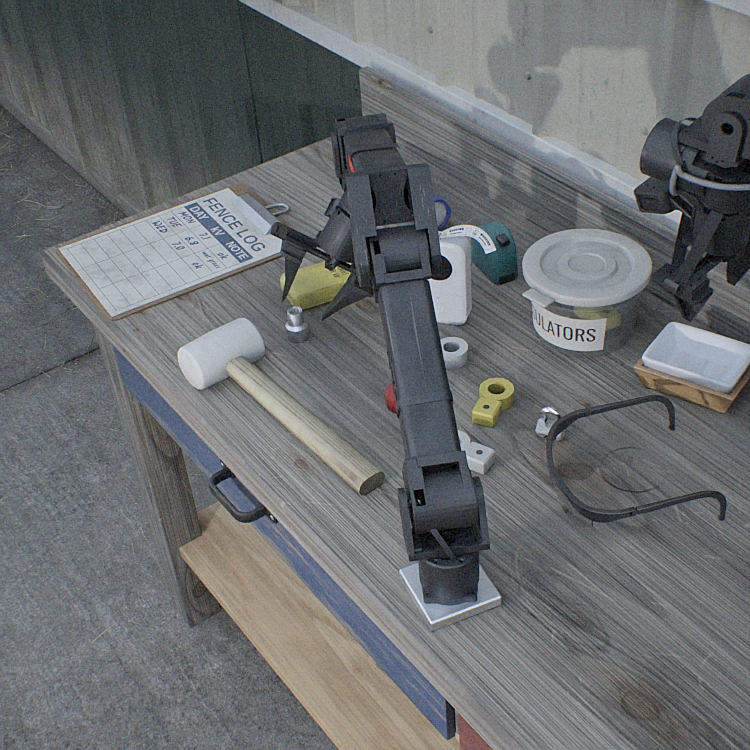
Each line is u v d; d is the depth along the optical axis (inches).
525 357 58.89
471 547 45.03
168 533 83.16
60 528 99.26
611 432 54.21
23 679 87.46
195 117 109.42
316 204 71.79
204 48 101.13
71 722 84.21
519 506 51.06
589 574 47.84
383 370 58.96
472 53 69.92
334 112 87.00
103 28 119.24
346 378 58.70
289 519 52.25
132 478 103.30
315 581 57.56
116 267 67.72
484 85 70.30
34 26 137.90
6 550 97.77
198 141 111.23
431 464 44.54
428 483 44.41
